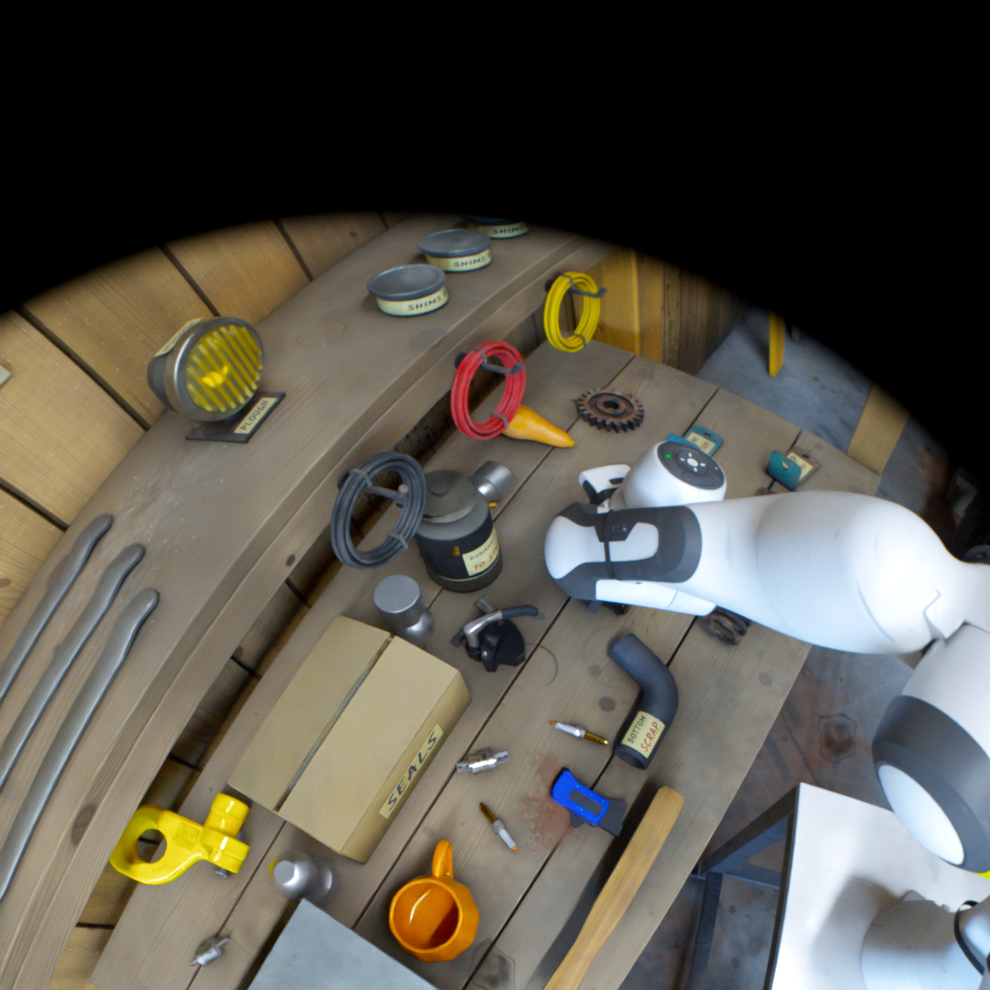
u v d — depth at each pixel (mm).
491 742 863
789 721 1511
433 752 865
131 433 483
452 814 878
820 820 758
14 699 524
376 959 728
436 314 418
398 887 898
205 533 474
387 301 403
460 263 391
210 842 886
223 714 961
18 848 511
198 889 969
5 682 518
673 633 796
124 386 427
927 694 242
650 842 756
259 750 825
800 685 1496
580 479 606
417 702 775
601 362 785
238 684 943
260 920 946
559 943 849
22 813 509
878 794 1452
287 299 458
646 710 772
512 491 841
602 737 818
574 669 833
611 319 776
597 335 848
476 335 445
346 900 915
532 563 840
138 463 494
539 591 839
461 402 478
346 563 548
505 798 861
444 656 875
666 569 392
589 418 784
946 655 233
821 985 764
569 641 833
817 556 265
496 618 781
